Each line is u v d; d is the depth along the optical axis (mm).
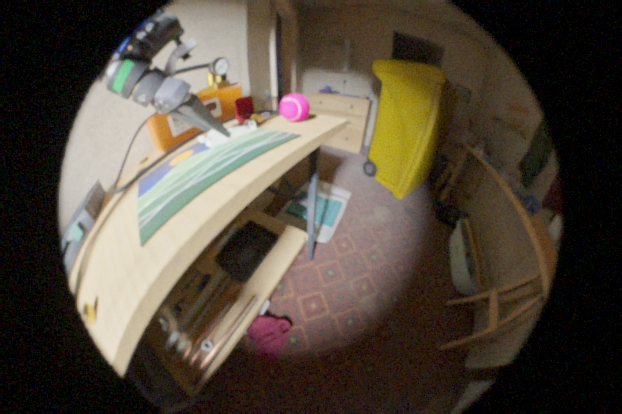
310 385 384
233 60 402
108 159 136
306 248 974
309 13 842
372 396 291
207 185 125
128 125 170
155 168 173
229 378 348
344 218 1162
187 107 105
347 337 583
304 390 359
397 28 639
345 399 303
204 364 263
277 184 1394
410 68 590
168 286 73
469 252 836
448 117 837
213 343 354
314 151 369
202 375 219
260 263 626
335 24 942
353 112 1605
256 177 142
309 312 689
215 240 687
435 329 511
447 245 949
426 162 1131
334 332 607
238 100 278
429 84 566
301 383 392
